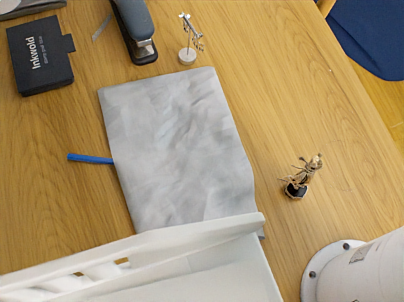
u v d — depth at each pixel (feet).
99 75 1.776
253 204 1.585
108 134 1.637
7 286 0.569
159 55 1.842
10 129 1.642
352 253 1.276
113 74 1.783
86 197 1.556
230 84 1.810
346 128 1.770
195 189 1.513
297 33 1.961
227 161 1.616
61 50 1.746
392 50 5.098
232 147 1.678
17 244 1.462
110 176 1.598
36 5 1.835
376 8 5.380
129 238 0.613
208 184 1.525
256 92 1.804
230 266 0.851
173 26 1.915
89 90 1.742
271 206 1.601
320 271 1.478
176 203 1.497
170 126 1.683
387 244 1.035
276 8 2.015
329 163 1.695
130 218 1.538
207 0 1.998
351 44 5.055
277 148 1.703
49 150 1.620
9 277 0.574
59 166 1.596
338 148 1.727
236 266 0.852
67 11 1.907
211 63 1.847
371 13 5.330
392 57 5.050
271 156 1.687
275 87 1.823
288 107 1.787
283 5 2.028
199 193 1.502
